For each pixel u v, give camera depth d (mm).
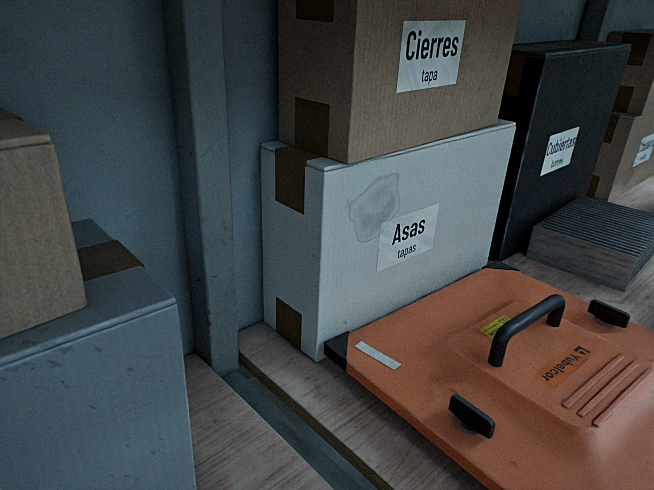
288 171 482
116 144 418
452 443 417
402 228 555
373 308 575
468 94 552
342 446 449
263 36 476
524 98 665
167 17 398
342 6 405
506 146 646
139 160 436
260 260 576
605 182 1010
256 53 477
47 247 259
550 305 515
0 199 237
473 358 494
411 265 597
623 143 968
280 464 424
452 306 602
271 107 511
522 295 632
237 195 521
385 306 591
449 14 479
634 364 495
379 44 425
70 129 391
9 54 349
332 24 417
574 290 703
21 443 270
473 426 426
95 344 276
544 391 457
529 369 483
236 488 402
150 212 461
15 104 361
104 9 378
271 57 490
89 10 372
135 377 302
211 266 481
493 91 589
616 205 860
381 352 518
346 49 414
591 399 449
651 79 935
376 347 525
